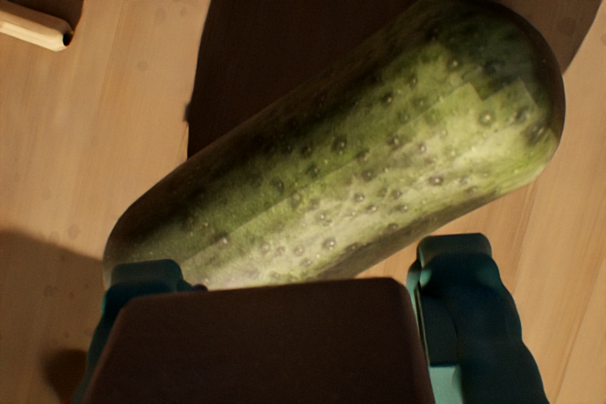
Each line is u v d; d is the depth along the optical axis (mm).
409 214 208
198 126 269
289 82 259
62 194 285
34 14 276
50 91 285
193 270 216
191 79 269
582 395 235
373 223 208
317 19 255
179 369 74
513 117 191
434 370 135
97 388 72
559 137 207
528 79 192
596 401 234
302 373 71
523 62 193
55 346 289
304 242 209
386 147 197
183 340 78
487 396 127
